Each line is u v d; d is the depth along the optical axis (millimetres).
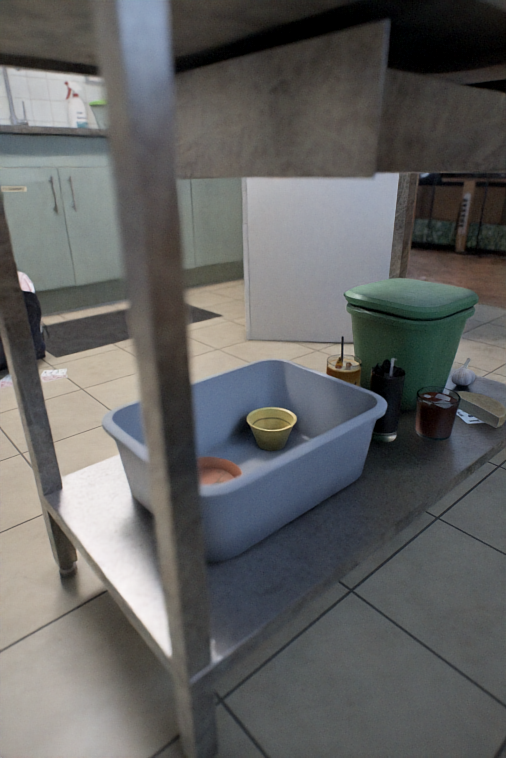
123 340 2225
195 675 543
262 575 678
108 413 808
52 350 2108
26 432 808
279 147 624
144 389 410
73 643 806
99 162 2500
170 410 407
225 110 679
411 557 976
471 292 1094
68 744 665
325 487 804
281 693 726
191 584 492
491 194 5237
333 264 2028
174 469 430
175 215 356
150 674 756
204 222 3024
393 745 660
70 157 2401
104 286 2785
